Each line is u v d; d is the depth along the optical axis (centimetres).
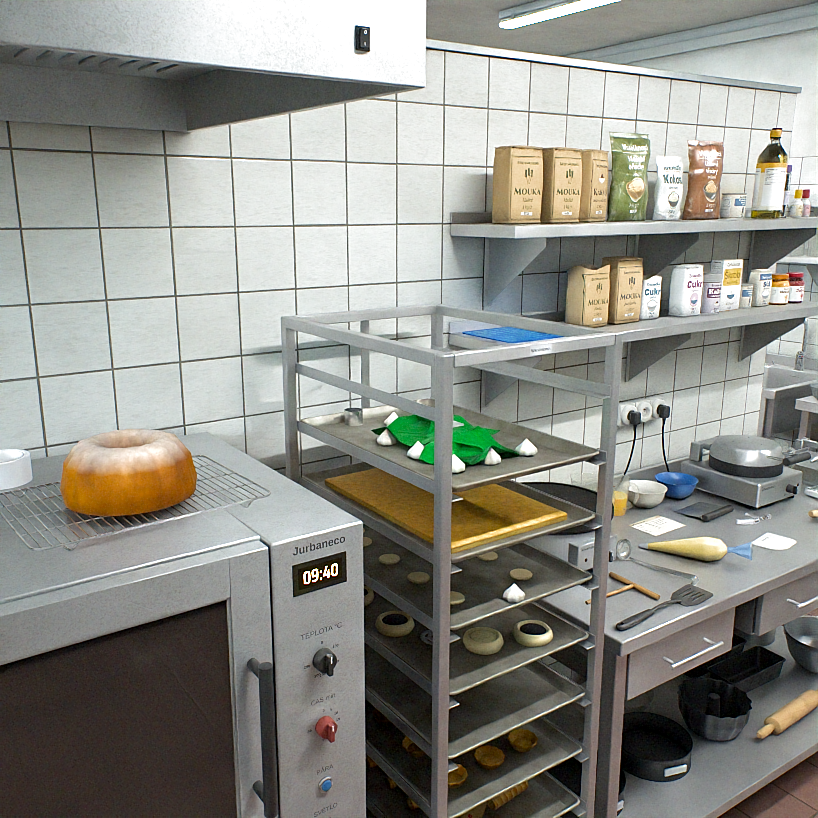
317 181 198.3
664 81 259.9
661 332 243.4
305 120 193.4
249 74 149.0
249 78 149.2
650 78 256.1
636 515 264.5
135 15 88.1
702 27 514.0
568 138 241.7
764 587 219.3
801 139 473.0
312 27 99.6
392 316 204.7
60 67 159.5
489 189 228.8
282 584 129.8
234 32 94.4
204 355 190.7
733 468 273.3
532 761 186.7
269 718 126.1
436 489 147.6
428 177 216.4
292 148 193.0
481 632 181.4
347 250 207.0
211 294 188.9
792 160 478.2
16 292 165.6
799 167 475.4
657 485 275.5
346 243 206.2
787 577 225.2
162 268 181.1
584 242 254.2
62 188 166.6
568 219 223.6
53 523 130.4
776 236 295.9
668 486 275.6
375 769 205.1
